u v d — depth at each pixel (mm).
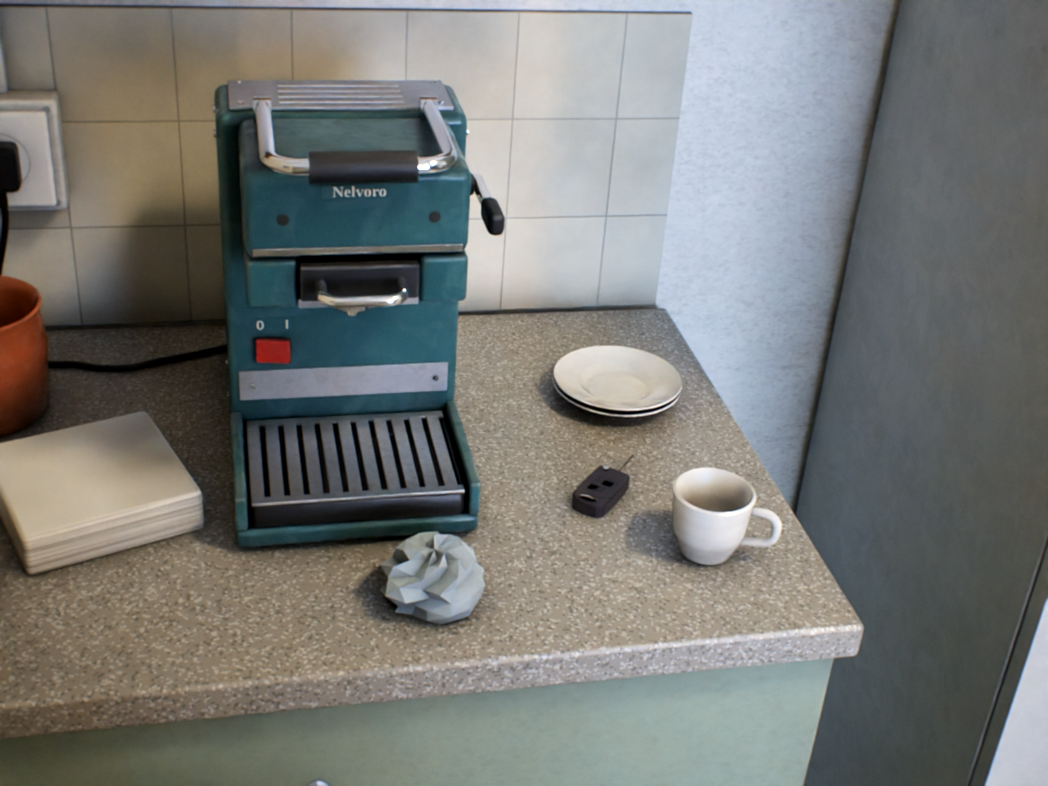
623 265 1379
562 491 1110
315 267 911
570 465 1143
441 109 1002
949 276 1224
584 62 1260
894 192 1317
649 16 1251
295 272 919
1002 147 1131
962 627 1231
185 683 892
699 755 1042
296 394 1086
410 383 1103
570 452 1160
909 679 1335
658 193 1346
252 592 975
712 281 1421
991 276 1157
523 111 1272
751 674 1008
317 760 961
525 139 1287
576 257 1363
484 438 1170
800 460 1569
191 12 1164
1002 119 1129
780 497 1124
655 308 1424
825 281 1451
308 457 1048
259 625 946
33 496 996
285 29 1188
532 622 968
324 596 977
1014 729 1178
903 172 1298
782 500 1121
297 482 1018
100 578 977
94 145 1205
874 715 1413
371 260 950
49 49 1156
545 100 1271
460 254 940
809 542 1074
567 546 1047
